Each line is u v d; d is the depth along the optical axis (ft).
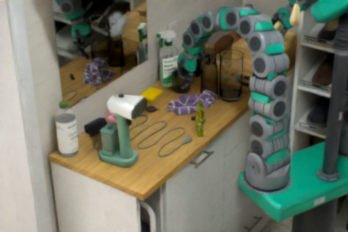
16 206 9.364
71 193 9.057
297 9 5.173
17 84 8.208
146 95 10.163
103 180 8.523
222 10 8.416
